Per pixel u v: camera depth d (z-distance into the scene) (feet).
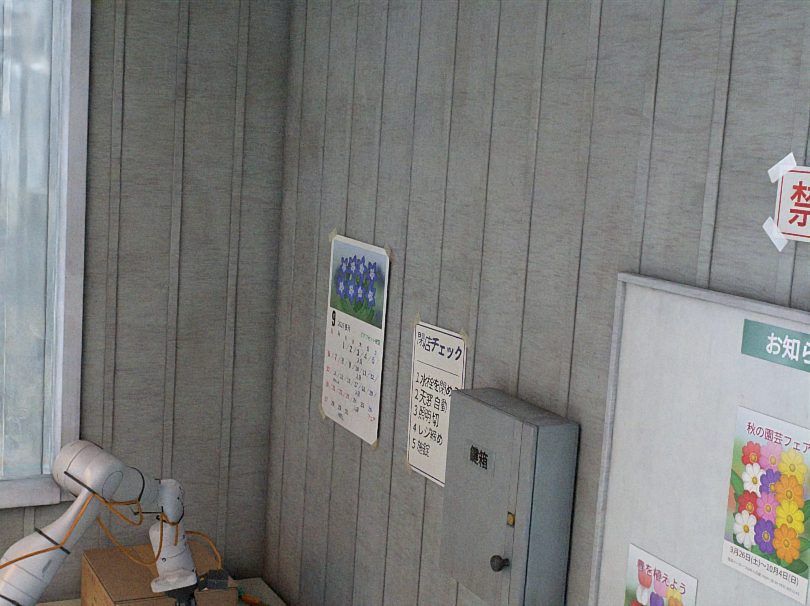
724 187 5.237
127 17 9.183
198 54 9.474
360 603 8.629
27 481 9.509
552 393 6.433
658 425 5.554
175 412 9.841
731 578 5.128
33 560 6.650
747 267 5.114
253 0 9.607
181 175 9.548
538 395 6.553
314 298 9.327
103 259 9.384
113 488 6.944
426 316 7.705
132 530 9.830
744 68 5.123
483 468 6.478
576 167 6.223
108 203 9.335
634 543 5.718
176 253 9.627
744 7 5.121
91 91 9.147
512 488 6.222
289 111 9.801
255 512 10.303
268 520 10.291
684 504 5.395
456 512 6.749
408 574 7.953
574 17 6.231
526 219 6.626
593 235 6.095
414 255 7.849
